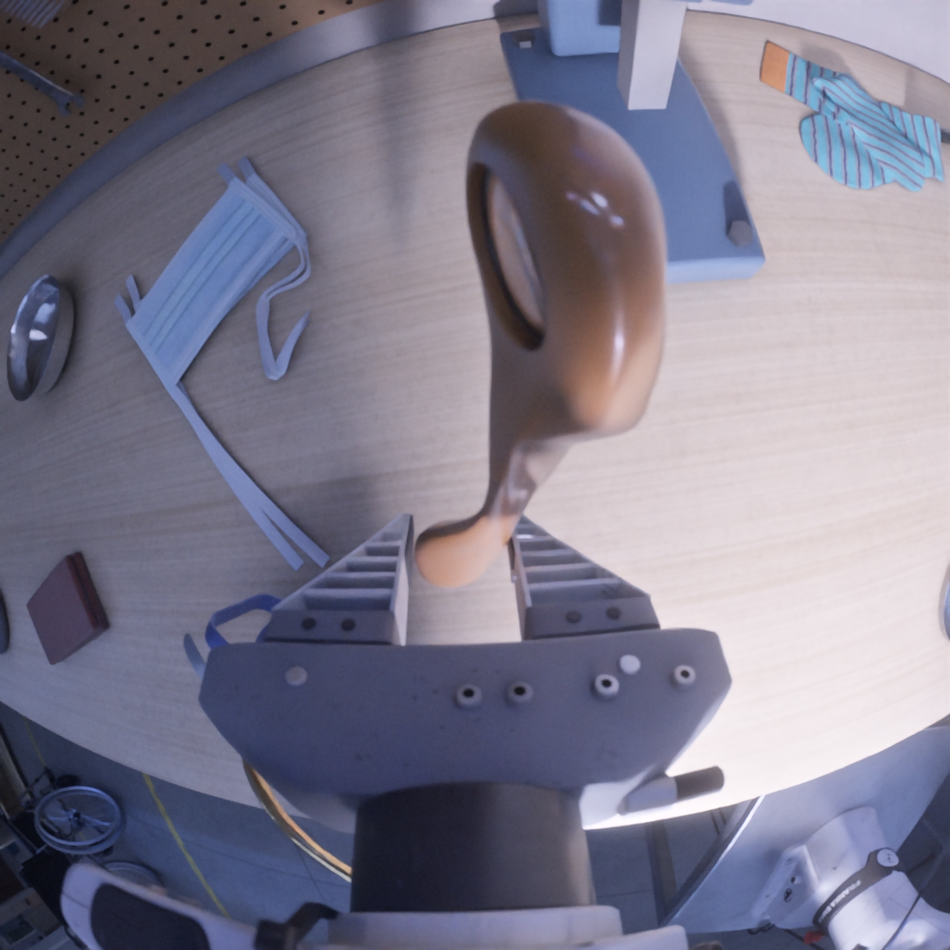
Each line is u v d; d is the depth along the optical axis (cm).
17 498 43.3
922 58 20.3
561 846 7.6
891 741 27.0
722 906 38.8
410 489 33.7
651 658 11.9
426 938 5.2
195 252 35.4
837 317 28.2
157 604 38.2
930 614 26.7
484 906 6.0
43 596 39.4
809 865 32.8
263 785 17.7
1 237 35.2
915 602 27.1
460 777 9.2
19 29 9.1
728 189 26.2
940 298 25.9
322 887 137.9
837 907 23.8
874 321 27.6
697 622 30.6
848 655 28.3
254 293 35.8
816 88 26.3
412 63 33.3
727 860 39.0
